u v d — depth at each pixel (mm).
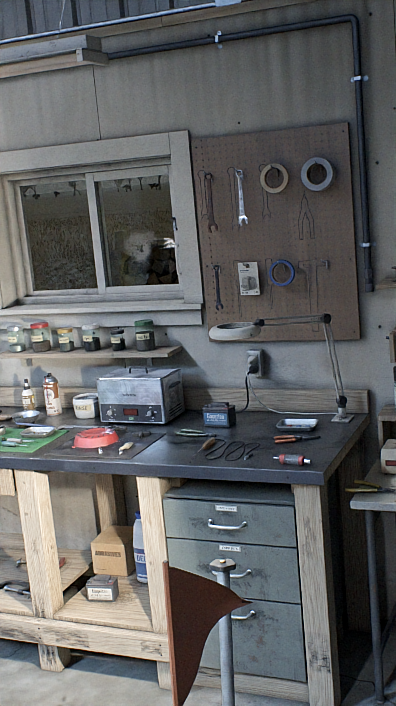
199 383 3713
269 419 3459
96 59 3098
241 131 3412
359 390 3419
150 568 3193
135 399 3514
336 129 3244
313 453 2995
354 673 3273
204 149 3458
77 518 4109
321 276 3384
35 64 3123
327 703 3028
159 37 3459
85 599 3521
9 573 3831
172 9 3407
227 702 1816
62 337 3929
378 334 3373
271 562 2997
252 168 3426
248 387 3630
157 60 3482
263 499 2986
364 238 3283
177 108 3493
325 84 3251
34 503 3335
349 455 3416
